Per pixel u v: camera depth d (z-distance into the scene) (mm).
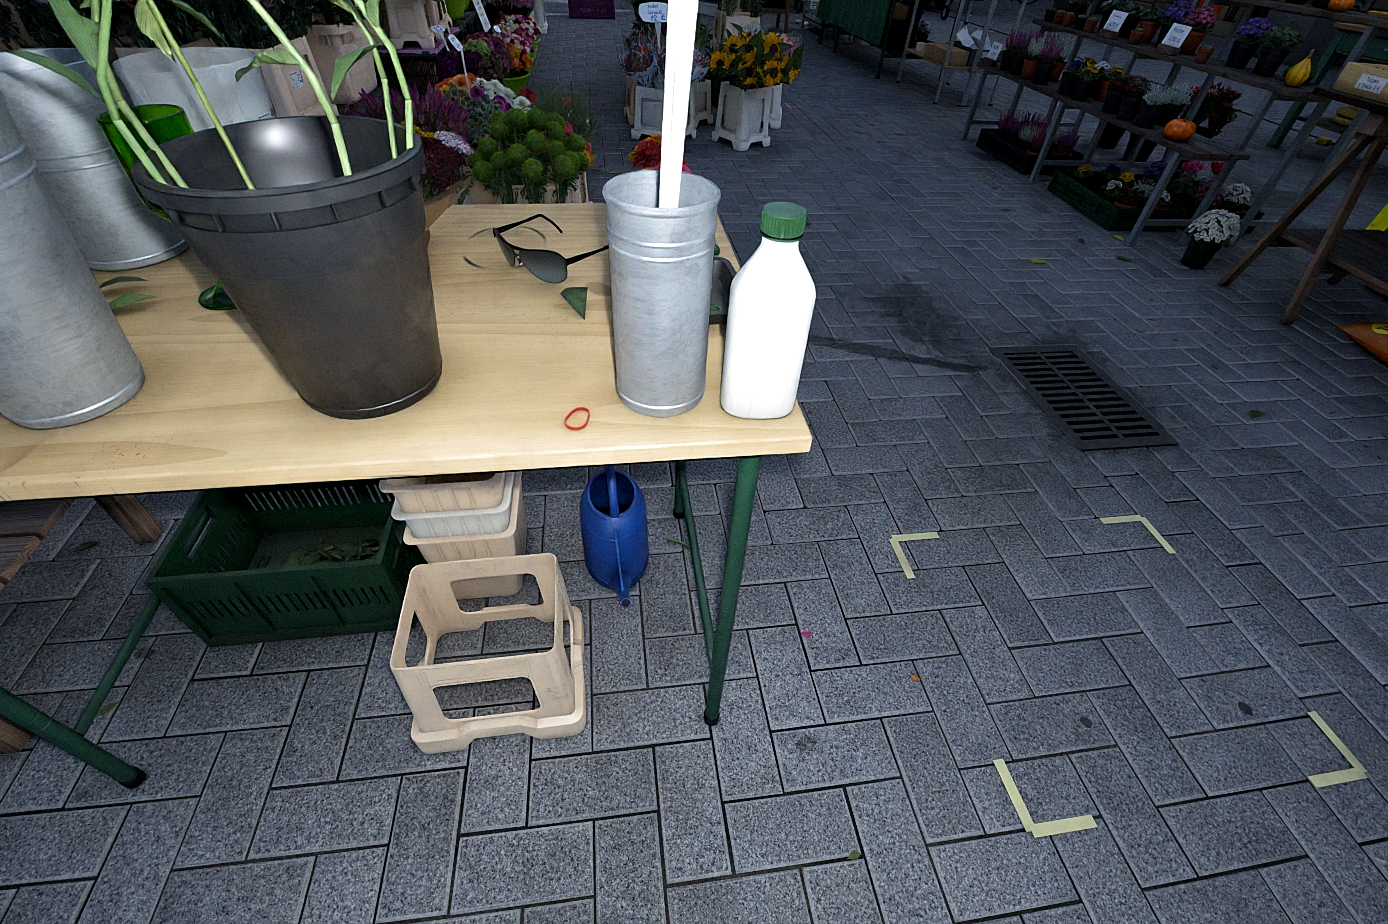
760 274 487
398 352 527
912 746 1092
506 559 1047
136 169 406
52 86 621
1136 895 932
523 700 1127
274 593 1096
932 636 1262
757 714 1124
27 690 1088
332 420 557
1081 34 3414
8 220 437
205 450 520
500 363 635
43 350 487
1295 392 2013
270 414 559
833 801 1020
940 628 1277
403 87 431
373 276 467
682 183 507
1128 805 1031
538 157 2133
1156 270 2694
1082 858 968
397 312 504
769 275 486
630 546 1223
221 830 944
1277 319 2404
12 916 845
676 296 492
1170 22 3004
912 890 929
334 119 384
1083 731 1125
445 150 2019
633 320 511
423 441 541
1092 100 3204
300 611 1143
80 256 507
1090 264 2701
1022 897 926
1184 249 2896
